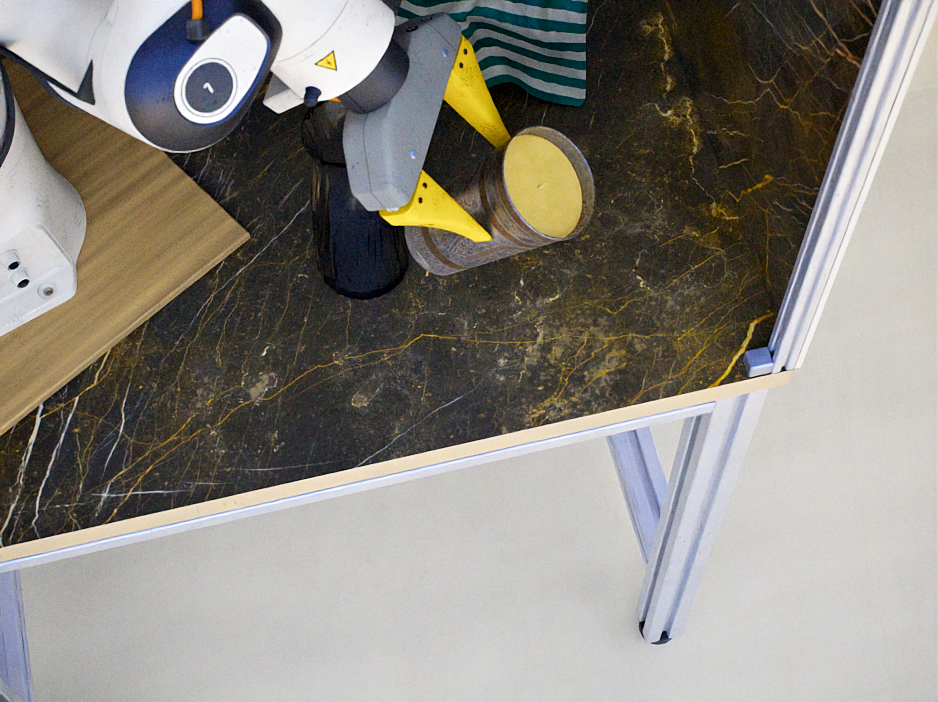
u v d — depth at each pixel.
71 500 1.321
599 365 1.370
